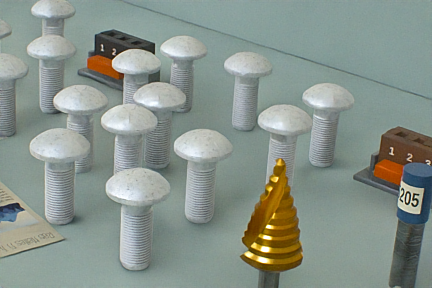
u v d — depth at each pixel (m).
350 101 0.631
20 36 0.839
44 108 0.697
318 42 0.817
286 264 0.482
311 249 0.557
